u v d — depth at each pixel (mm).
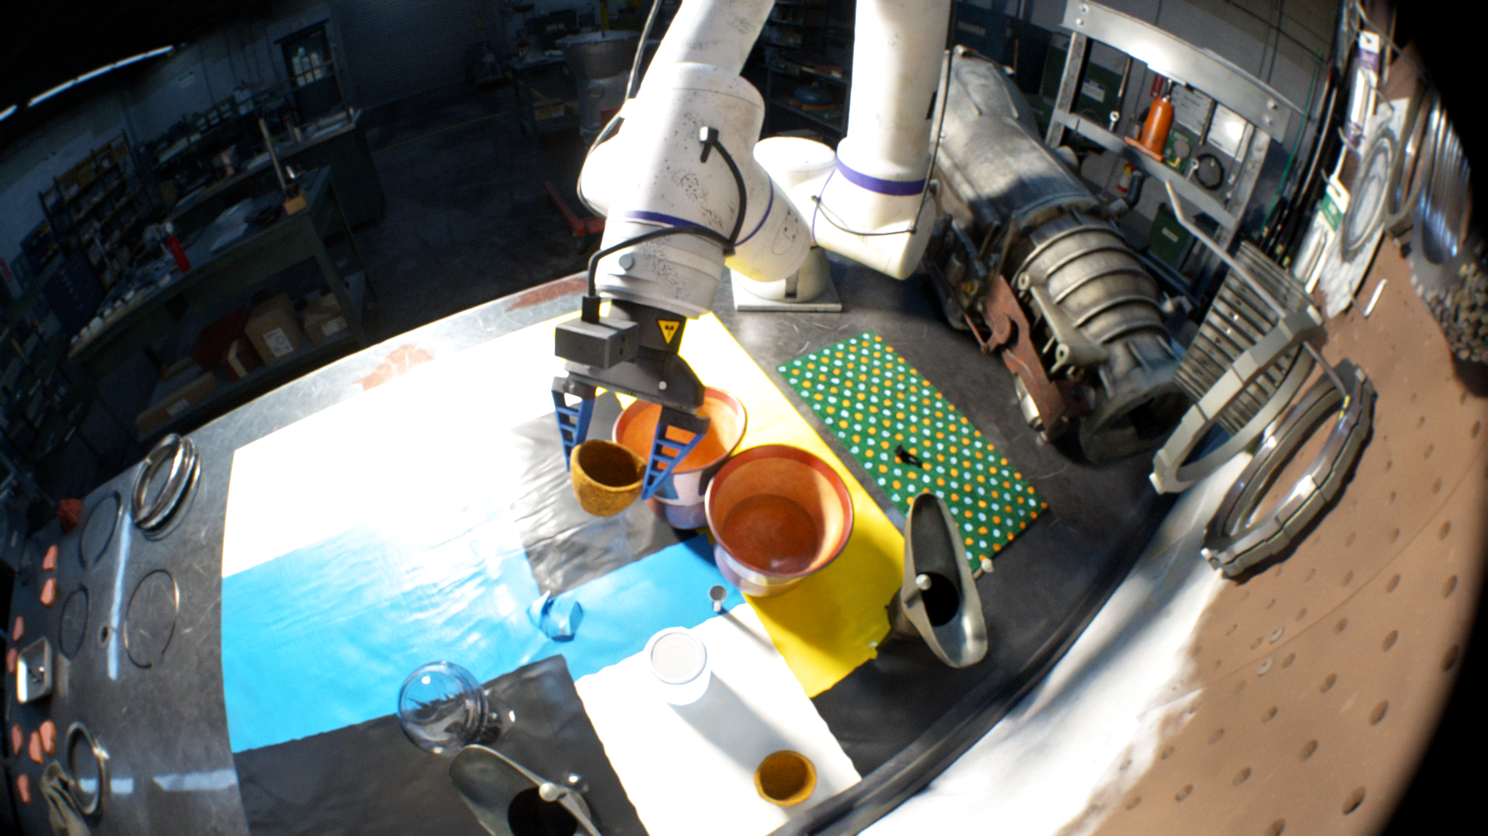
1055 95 3425
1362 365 92
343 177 2877
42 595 380
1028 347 647
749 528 639
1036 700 375
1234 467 358
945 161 888
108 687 348
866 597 587
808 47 5945
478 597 585
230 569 567
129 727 321
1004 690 474
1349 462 75
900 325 950
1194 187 937
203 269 1380
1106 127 3096
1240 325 275
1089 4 926
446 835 377
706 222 343
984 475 702
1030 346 642
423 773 425
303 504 663
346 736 437
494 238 3009
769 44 6513
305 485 689
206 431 765
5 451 1413
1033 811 176
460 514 667
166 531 592
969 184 822
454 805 404
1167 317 550
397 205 3567
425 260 2877
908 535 461
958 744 398
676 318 372
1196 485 496
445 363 877
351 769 409
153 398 1768
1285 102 457
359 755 424
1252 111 601
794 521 627
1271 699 58
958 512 661
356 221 3161
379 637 535
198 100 4861
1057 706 311
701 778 447
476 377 855
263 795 348
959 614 446
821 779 440
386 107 7035
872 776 437
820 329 937
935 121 925
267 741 403
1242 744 57
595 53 2213
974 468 712
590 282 310
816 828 401
